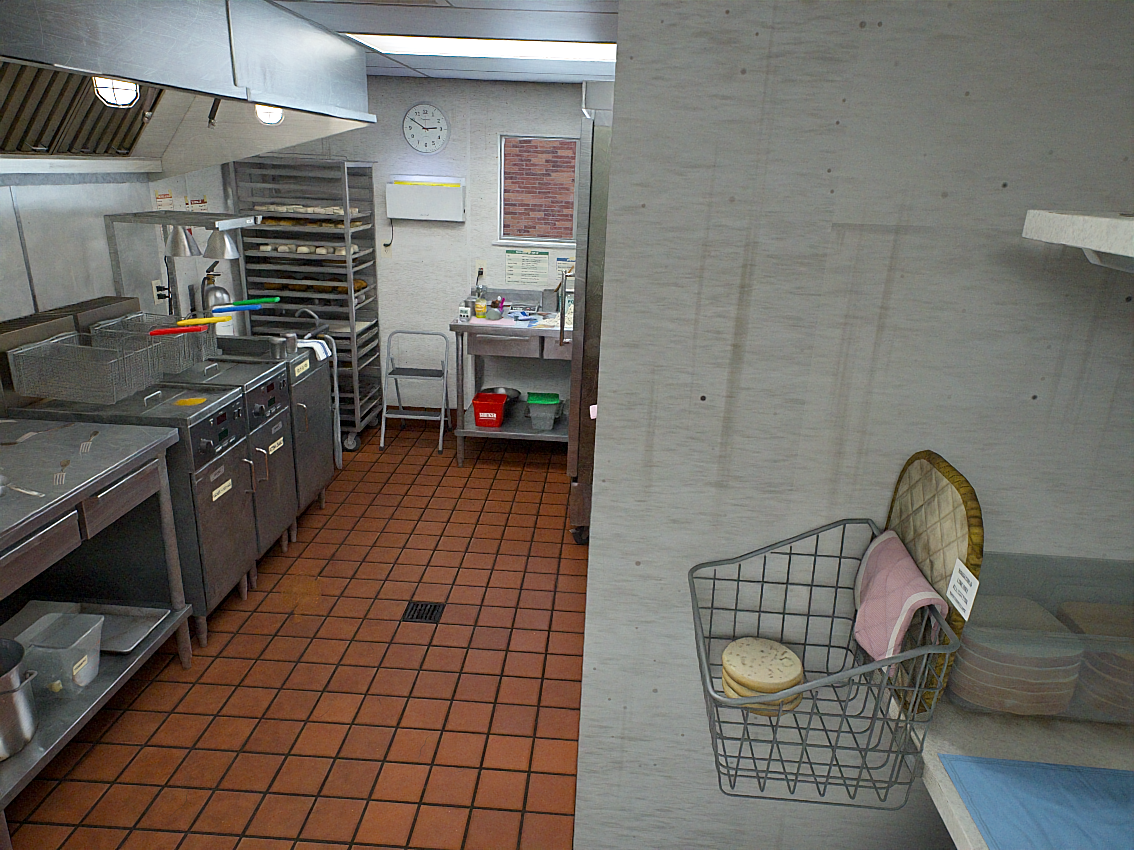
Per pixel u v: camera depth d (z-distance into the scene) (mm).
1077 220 531
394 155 4843
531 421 4849
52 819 2193
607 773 991
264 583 3393
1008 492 837
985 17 696
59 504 2045
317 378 3777
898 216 753
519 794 2322
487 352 4475
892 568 739
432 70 4277
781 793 984
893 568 738
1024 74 708
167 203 3916
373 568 3547
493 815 2246
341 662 2888
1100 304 768
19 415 2657
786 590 875
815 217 758
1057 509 839
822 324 791
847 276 774
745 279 781
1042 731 737
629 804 1005
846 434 827
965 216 749
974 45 703
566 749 2505
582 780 997
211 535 2833
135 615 2690
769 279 779
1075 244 531
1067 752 713
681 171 752
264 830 2173
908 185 743
